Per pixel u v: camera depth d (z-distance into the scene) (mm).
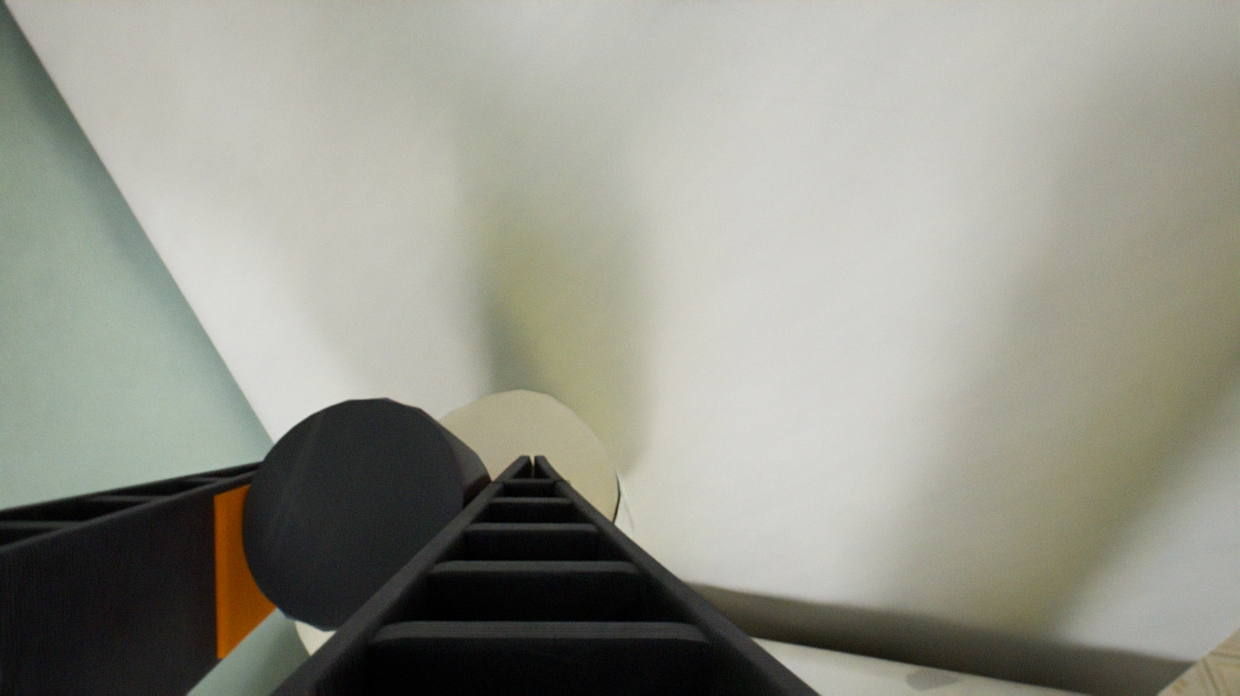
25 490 199
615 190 173
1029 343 180
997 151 148
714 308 193
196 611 74
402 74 164
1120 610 250
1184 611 243
